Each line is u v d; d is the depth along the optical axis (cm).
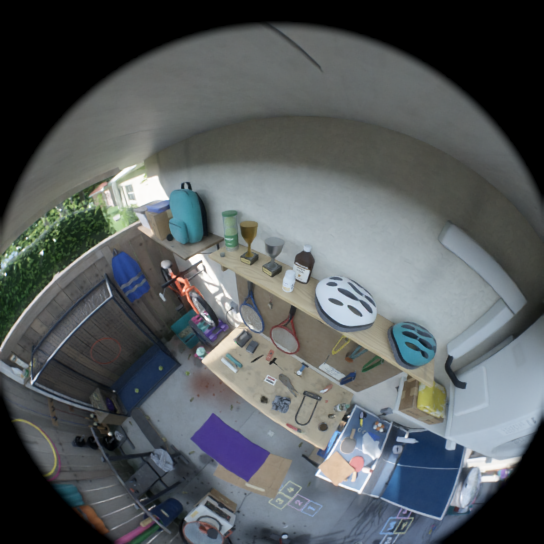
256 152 46.8
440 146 13.6
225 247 85.8
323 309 56.5
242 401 186.8
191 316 250.5
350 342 82.8
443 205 24.8
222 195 72.0
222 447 143.7
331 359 104.3
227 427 161.4
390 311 58.9
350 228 49.7
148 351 194.3
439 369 54.0
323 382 127.4
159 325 197.5
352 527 63.5
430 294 43.0
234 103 20.1
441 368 52.9
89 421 90.7
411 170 25.0
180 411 164.5
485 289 25.5
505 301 17.8
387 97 7.8
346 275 63.0
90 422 91.2
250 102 20.2
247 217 73.5
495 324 22.7
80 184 42.5
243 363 133.7
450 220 25.7
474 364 36.0
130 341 163.9
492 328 24.1
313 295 66.4
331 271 66.4
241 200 68.1
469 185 15.3
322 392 116.2
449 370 39.1
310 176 44.6
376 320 60.6
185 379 194.4
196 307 146.1
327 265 65.7
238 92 14.4
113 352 129.9
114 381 151.6
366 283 59.2
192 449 135.1
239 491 107.6
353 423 114.1
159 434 136.9
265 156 46.6
